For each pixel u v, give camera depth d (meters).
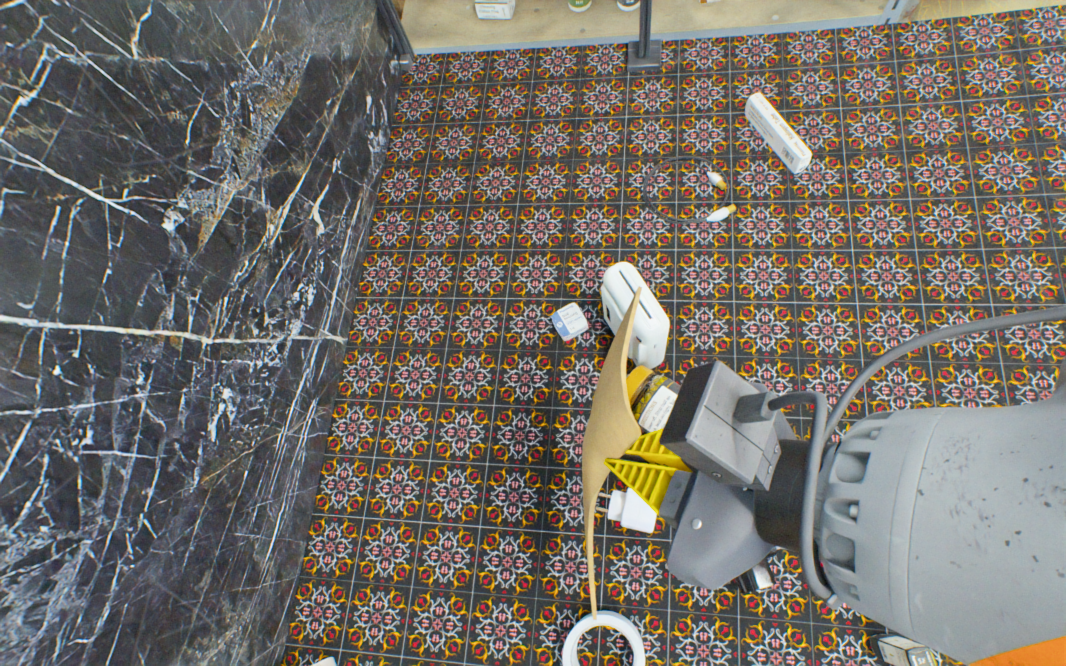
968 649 0.188
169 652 0.537
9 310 0.395
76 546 0.445
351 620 0.712
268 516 0.670
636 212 0.838
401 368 0.810
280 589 0.699
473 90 0.952
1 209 0.389
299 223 0.707
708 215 0.817
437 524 0.735
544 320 0.803
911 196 0.788
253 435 0.638
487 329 0.811
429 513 0.741
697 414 0.221
